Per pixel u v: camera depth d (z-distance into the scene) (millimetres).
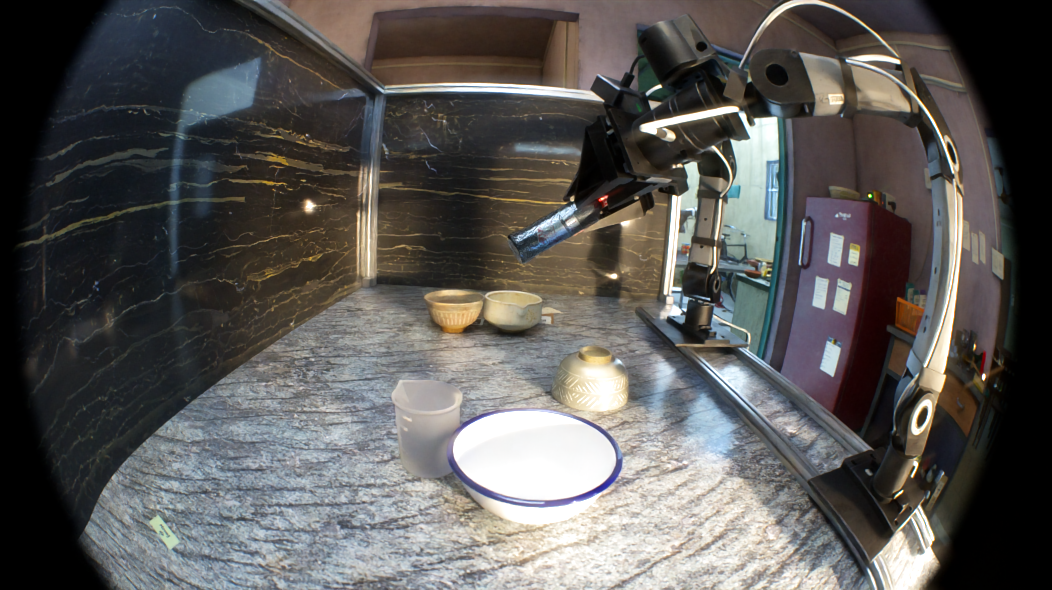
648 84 3243
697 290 805
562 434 414
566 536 304
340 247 1010
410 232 1229
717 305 4902
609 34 1573
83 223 157
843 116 244
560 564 269
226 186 487
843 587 127
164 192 333
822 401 1451
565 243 1240
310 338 732
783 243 1872
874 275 1215
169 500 211
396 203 1209
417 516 316
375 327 838
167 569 111
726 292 5915
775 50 243
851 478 269
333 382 563
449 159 1183
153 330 331
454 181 1197
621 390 552
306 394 512
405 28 2847
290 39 553
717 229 764
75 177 108
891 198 1240
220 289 501
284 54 553
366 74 936
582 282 1266
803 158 1703
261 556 211
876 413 1397
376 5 1498
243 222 553
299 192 747
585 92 1111
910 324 946
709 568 242
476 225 1226
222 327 508
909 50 489
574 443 405
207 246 457
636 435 478
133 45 122
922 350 188
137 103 211
